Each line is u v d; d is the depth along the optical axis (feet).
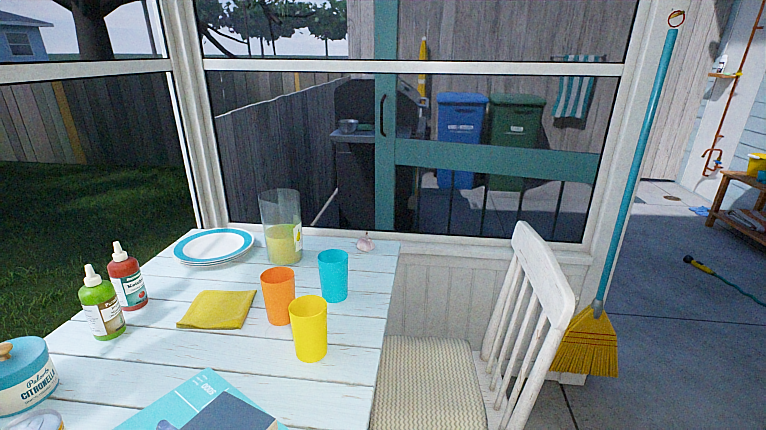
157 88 14.927
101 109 15.551
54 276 8.072
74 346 2.652
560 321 2.349
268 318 2.873
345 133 6.863
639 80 3.877
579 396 5.289
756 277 8.125
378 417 3.045
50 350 2.615
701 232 10.132
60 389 2.318
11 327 6.535
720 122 11.667
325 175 11.258
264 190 7.127
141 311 3.009
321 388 2.340
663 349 6.137
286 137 8.061
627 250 9.183
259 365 2.506
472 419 3.019
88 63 3.259
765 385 5.489
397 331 5.561
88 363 2.510
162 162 16.168
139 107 15.319
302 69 4.361
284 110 7.869
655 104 3.806
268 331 2.808
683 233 10.068
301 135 8.984
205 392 2.060
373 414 3.066
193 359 2.550
